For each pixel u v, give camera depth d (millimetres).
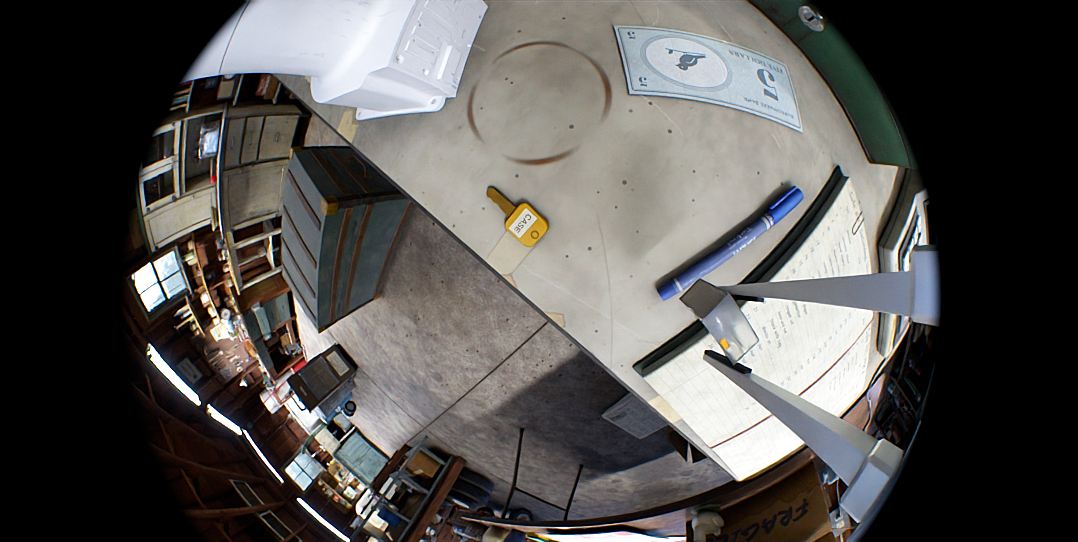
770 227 103
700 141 105
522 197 160
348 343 1854
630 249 153
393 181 183
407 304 1308
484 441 1745
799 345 113
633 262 156
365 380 2068
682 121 104
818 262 85
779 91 53
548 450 1536
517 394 1338
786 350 120
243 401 1945
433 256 1106
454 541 3012
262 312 1586
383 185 795
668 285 147
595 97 115
